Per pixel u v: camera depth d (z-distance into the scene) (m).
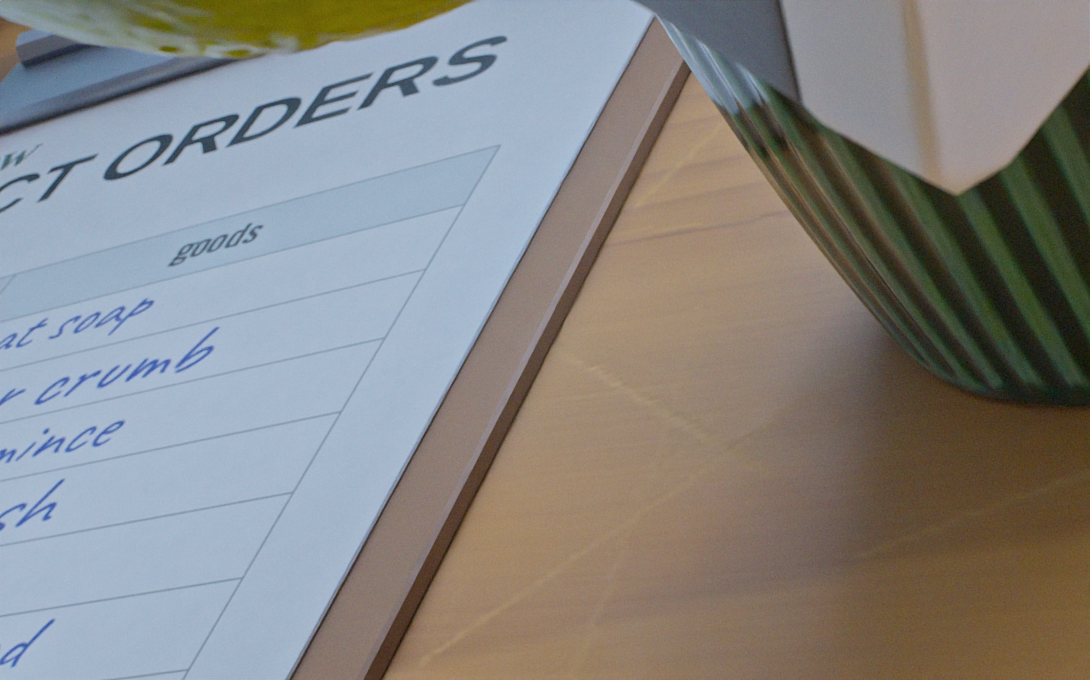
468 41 0.371
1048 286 0.215
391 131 0.354
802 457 0.243
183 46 0.083
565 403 0.273
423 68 0.370
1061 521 0.215
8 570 0.293
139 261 0.357
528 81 0.346
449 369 0.284
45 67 0.450
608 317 0.286
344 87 0.378
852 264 0.231
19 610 0.283
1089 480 0.218
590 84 0.335
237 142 0.380
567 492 0.258
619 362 0.276
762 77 0.072
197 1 0.078
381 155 0.348
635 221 0.303
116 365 0.329
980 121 0.070
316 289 0.320
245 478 0.285
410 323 0.299
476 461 0.267
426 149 0.343
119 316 0.343
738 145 0.308
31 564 0.291
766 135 0.223
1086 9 0.072
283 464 0.283
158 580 0.274
